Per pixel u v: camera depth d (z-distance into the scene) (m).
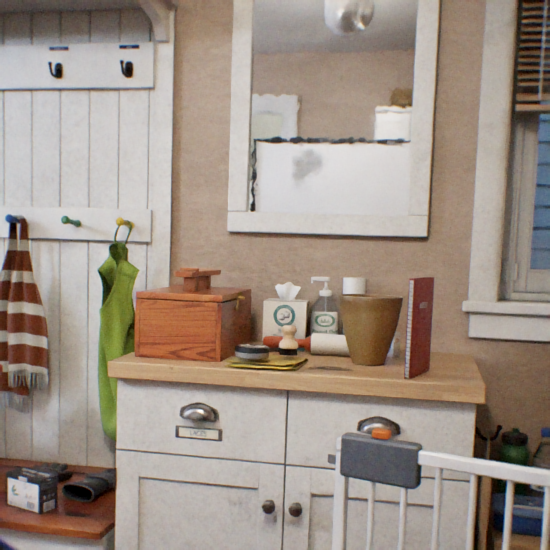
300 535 1.746
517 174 2.086
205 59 2.156
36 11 2.229
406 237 2.088
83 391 2.320
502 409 2.079
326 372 1.714
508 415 2.077
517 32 2.049
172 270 2.236
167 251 2.213
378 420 1.668
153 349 1.842
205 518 1.799
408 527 1.700
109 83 2.189
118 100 2.209
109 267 2.136
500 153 2.001
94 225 2.240
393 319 1.800
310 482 1.729
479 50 2.002
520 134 2.074
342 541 1.482
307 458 1.725
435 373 1.747
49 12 2.226
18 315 2.262
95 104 2.224
